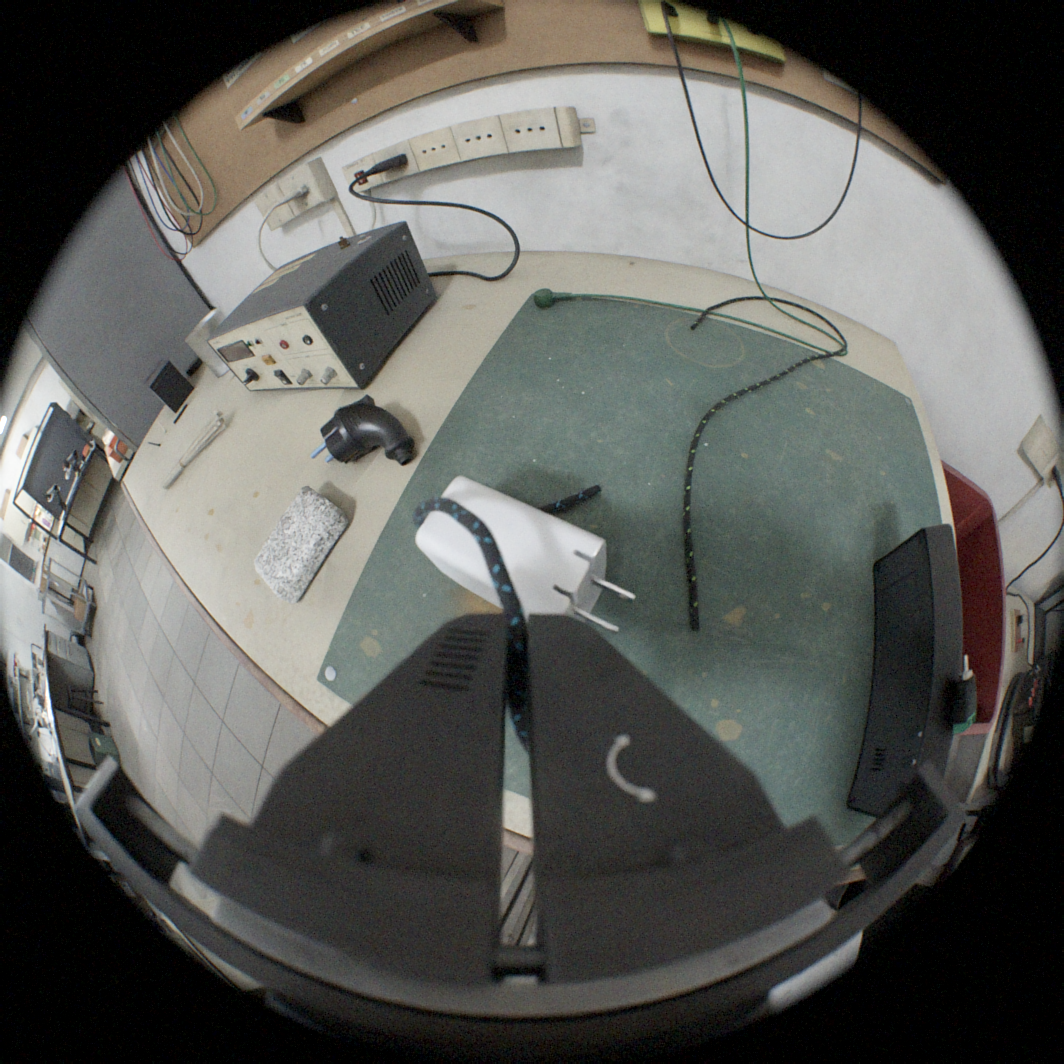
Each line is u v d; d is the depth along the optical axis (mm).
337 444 237
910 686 94
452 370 289
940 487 162
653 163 220
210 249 421
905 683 99
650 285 306
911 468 174
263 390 349
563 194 293
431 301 342
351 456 253
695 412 227
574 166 254
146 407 538
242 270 494
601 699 62
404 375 300
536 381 262
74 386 272
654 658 169
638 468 216
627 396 241
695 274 310
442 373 290
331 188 309
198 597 245
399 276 284
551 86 155
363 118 191
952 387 204
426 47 92
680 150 193
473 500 145
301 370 292
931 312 160
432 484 238
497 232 368
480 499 145
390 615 204
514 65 125
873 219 131
